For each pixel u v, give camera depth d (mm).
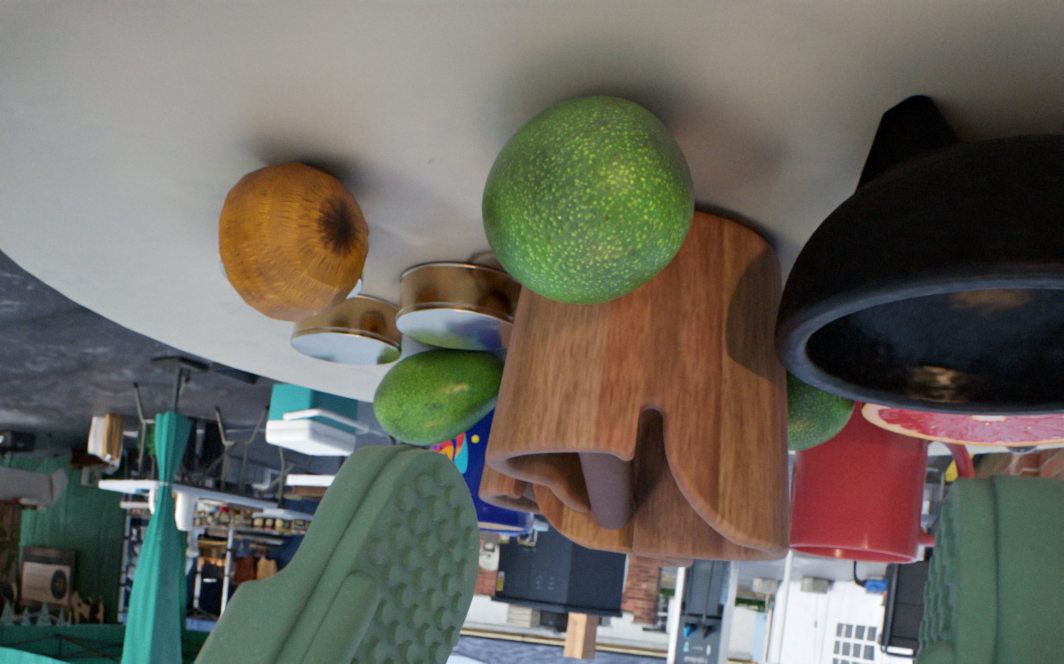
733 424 262
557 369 275
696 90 199
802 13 163
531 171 196
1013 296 232
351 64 205
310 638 86
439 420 477
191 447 6425
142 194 296
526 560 7062
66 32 194
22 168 275
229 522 6661
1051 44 156
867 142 208
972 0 149
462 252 334
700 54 184
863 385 259
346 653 87
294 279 259
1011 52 161
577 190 189
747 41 176
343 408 3554
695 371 259
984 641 60
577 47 188
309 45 198
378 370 556
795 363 240
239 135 248
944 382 256
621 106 187
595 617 6585
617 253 198
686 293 259
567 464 364
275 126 241
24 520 9712
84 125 244
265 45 199
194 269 379
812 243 202
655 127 187
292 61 205
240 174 276
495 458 309
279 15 186
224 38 196
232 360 558
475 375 465
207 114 236
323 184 254
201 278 392
